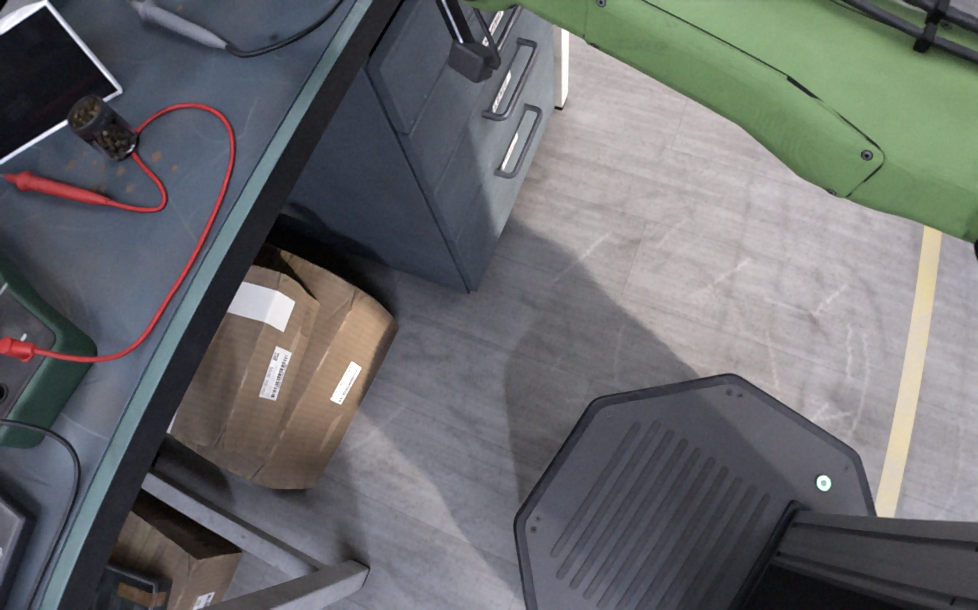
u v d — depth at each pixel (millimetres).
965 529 370
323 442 987
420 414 1062
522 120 979
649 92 1233
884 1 182
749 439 744
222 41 391
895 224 1068
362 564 978
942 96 167
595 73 1267
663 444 755
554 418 1030
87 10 443
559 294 1106
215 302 349
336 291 905
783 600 579
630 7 211
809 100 191
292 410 848
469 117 739
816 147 200
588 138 1213
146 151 377
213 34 392
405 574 973
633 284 1095
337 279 912
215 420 712
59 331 302
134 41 418
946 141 170
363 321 948
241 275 365
